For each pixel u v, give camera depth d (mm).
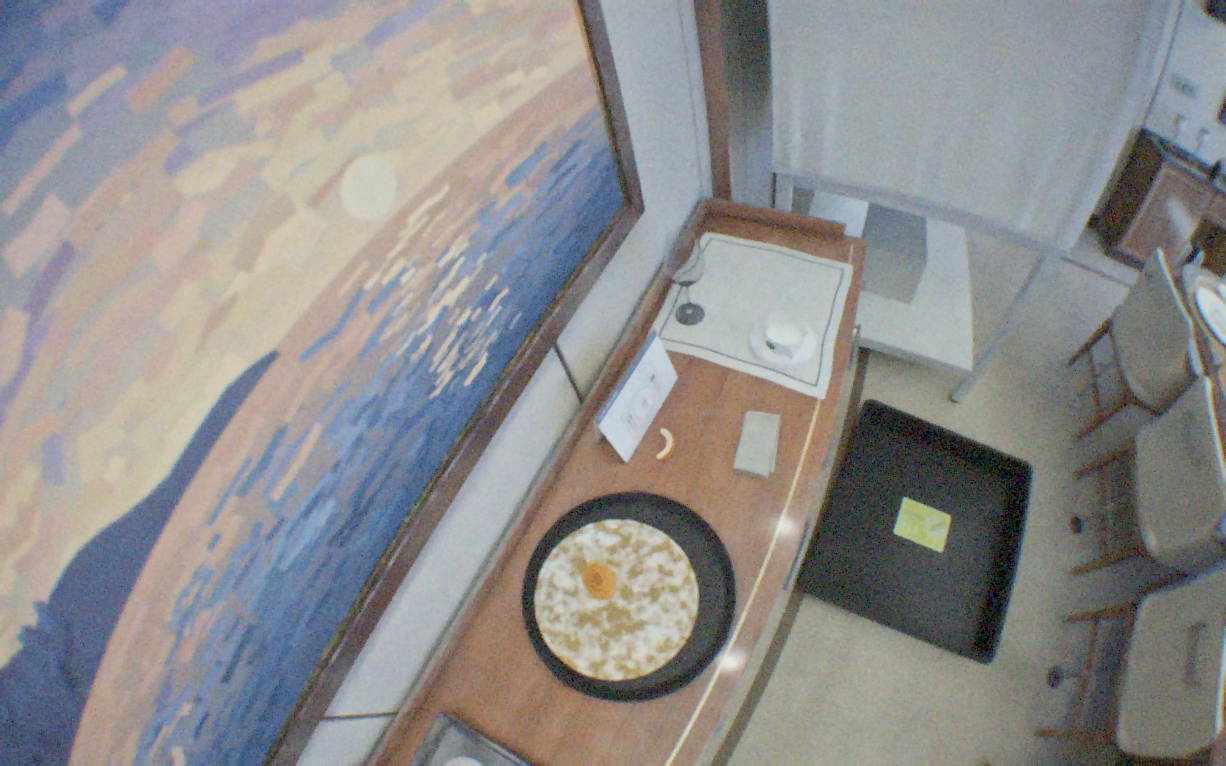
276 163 267
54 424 158
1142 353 827
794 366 821
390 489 474
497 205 499
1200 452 462
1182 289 703
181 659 253
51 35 85
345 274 357
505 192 503
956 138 801
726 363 891
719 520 718
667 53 772
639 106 744
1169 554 538
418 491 517
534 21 436
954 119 765
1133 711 370
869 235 1517
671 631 609
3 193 97
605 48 546
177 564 255
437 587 627
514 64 439
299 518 369
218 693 287
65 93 112
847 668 1121
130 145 166
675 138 919
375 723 550
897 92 810
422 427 497
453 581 661
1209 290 627
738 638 598
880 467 1474
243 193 253
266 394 316
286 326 319
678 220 1067
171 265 220
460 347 518
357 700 506
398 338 432
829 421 764
